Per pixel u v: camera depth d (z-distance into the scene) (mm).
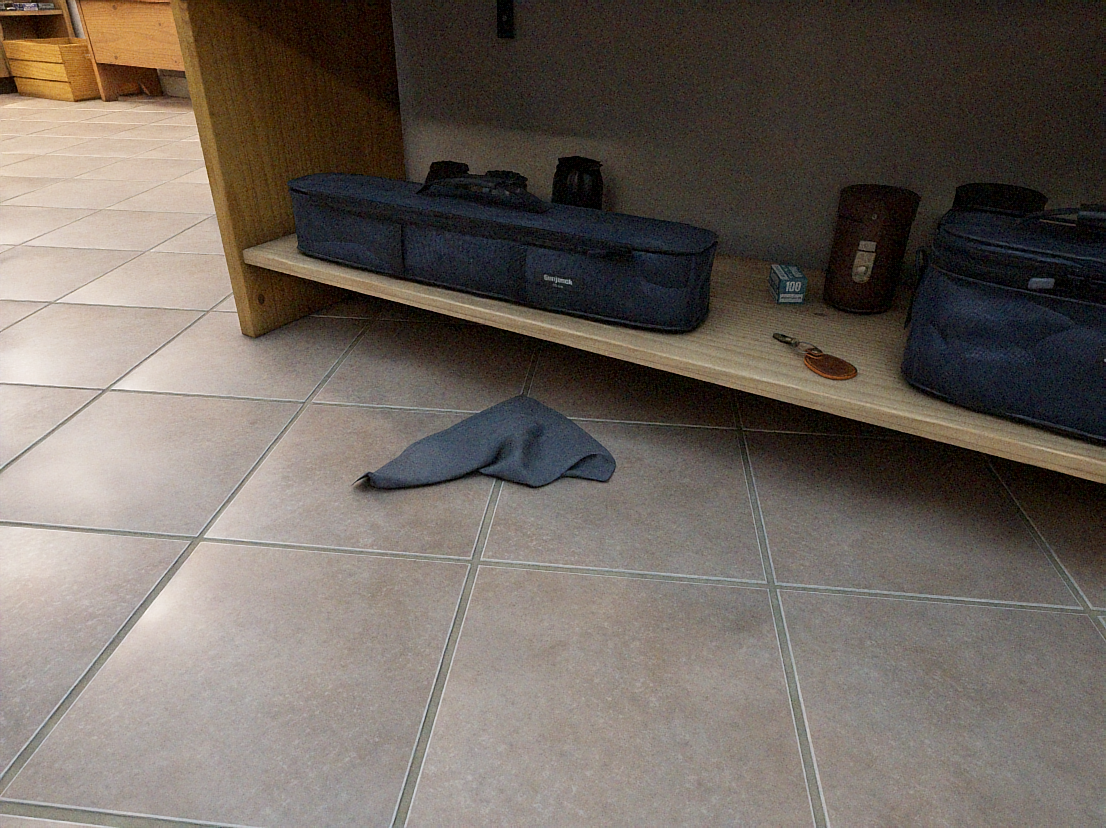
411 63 1374
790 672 667
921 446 989
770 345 901
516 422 1004
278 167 1210
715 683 653
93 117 3165
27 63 3563
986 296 715
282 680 651
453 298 1022
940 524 848
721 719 621
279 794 561
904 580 768
